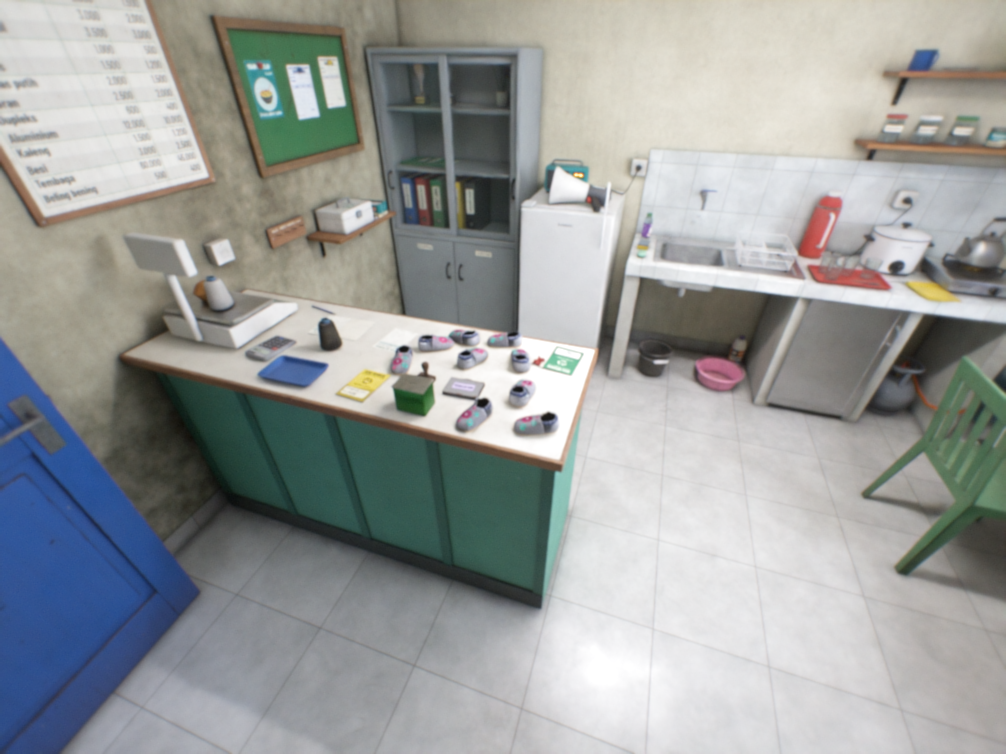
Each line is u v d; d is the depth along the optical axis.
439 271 3.064
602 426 2.576
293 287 2.270
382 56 2.416
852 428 2.569
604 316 3.057
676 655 1.588
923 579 1.823
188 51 1.581
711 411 2.689
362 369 1.480
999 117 2.085
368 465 1.559
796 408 2.700
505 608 1.722
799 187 2.476
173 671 1.542
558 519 1.668
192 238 1.723
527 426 1.208
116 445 1.601
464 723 1.424
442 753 1.362
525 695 1.487
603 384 2.909
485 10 2.492
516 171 2.522
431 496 1.541
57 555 1.261
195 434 1.829
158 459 1.761
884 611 1.717
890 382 2.566
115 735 1.396
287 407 1.518
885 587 1.795
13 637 1.194
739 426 2.580
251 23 1.759
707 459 2.366
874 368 2.374
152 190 1.546
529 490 1.351
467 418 1.232
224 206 1.824
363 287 2.841
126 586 1.471
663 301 3.106
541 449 1.179
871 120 2.233
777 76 2.254
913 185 2.314
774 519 2.059
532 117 2.557
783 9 2.113
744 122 2.401
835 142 2.326
